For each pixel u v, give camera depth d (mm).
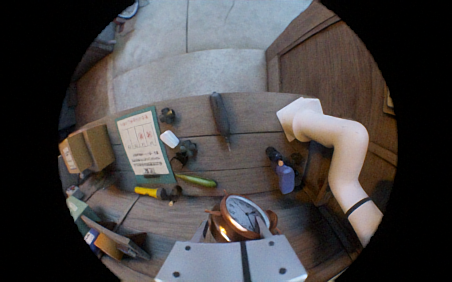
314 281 122
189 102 353
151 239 287
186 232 344
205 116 373
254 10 641
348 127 146
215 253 77
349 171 151
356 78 187
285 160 447
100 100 868
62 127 601
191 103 355
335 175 183
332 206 330
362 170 209
